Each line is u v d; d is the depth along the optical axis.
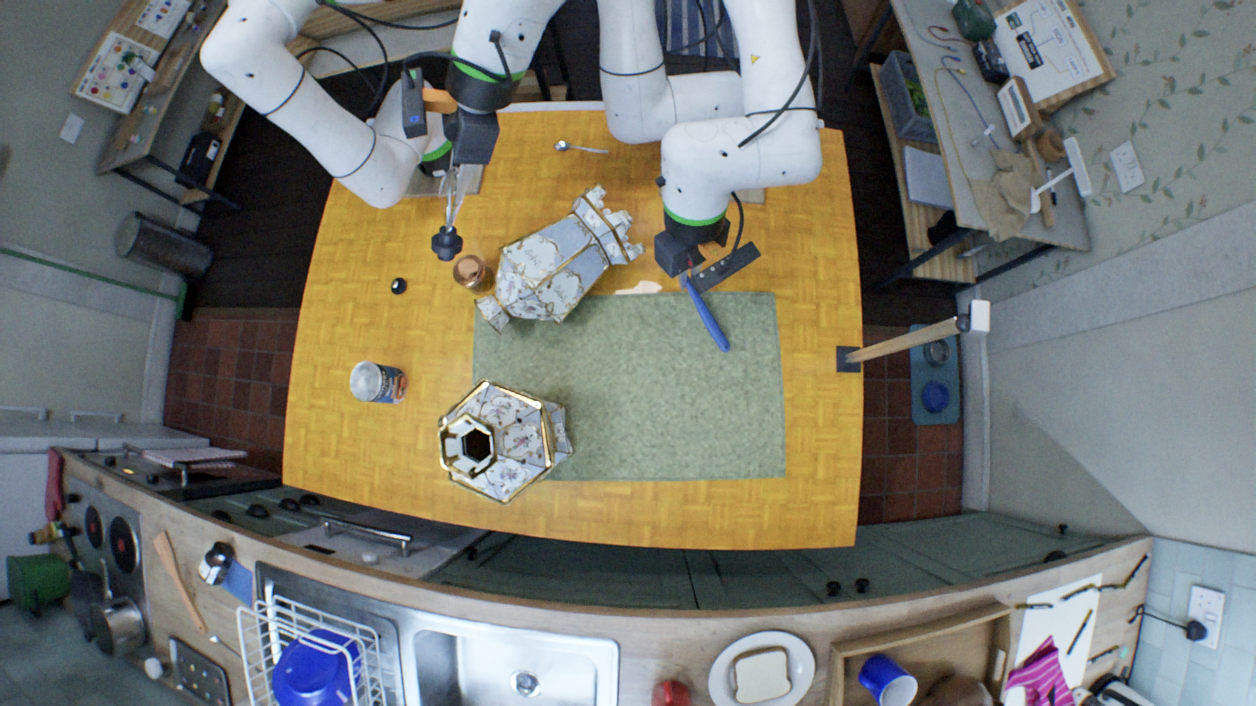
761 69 0.495
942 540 1.120
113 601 0.591
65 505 0.693
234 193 1.883
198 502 0.879
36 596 0.511
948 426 1.583
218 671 0.624
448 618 0.666
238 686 0.621
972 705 0.498
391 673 0.648
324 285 0.965
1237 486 0.428
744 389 0.896
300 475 0.881
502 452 0.599
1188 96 0.506
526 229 0.972
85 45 0.871
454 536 1.110
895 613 0.651
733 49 1.920
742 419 0.886
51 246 0.950
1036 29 0.890
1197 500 0.525
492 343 0.924
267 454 1.618
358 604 0.669
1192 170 0.544
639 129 0.766
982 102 1.012
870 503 1.542
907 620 0.647
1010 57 0.997
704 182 0.538
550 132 1.018
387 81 1.959
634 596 0.846
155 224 1.408
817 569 0.984
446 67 1.954
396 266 0.967
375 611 0.667
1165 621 0.509
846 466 0.865
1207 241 0.529
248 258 1.800
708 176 0.529
